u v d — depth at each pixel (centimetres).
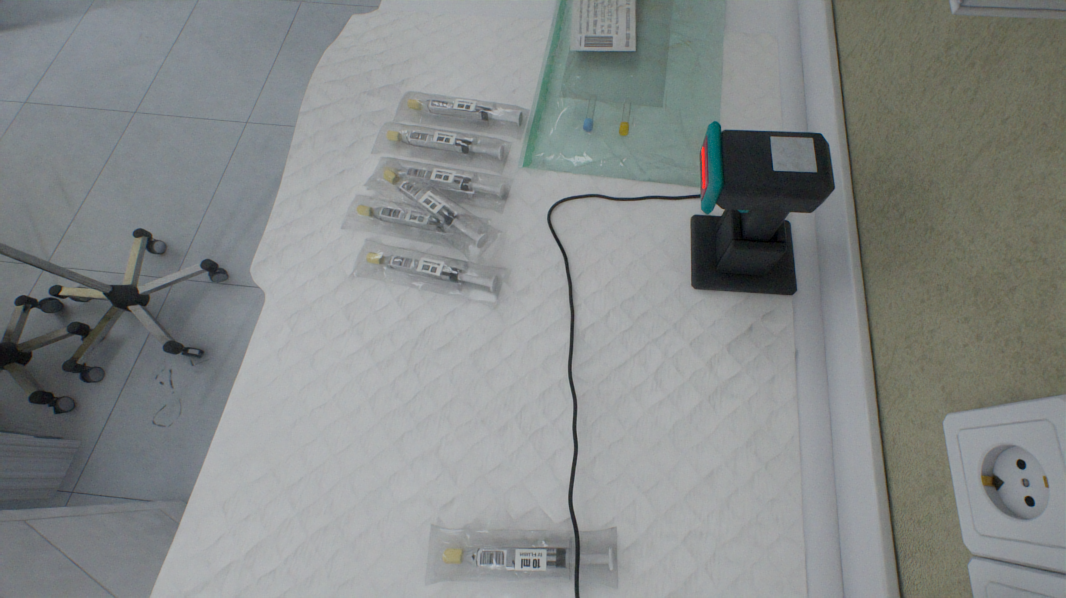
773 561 39.1
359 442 43.1
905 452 34.4
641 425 43.2
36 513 91.3
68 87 181.0
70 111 176.7
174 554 40.2
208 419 134.3
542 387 44.7
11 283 151.3
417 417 43.9
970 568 26.5
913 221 36.1
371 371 45.6
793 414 43.4
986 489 26.1
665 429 43.0
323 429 43.6
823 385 44.4
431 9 64.0
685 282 48.2
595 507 40.7
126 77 182.5
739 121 55.5
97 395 137.6
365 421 43.8
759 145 34.1
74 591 79.5
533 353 45.9
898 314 36.8
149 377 139.2
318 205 52.4
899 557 33.9
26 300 138.8
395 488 41.6
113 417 135.2
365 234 51.1
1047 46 26.4
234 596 38.9
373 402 44.5
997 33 30.0
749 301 47.4
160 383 138.4
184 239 156.0
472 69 59.5
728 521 40.1
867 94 44.9
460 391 44.7
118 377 139.4
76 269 152.7
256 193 162.1
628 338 46.2
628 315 47.1
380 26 61.7
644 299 47.7
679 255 49.4
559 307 47.5
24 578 76.3
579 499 41.0
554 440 42.8
